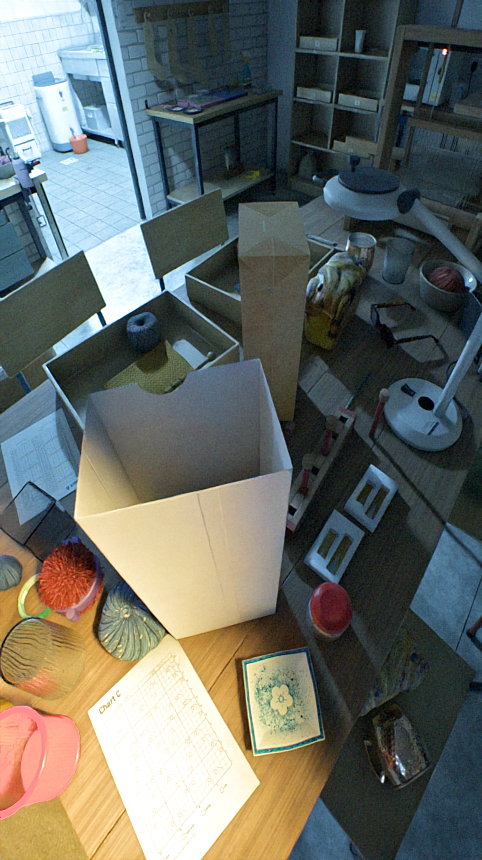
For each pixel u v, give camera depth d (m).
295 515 0.555
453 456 0.647
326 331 0.788
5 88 3.967
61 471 0.655
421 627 0.743
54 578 0.463
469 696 1.026
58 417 0.734
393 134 1.126
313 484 0.585
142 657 0.455
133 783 0.395
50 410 0.748
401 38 0.915
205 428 0.351
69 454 0.677
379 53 2.358
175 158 2.877
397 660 0.588
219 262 1.015
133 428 0.327
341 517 0.570
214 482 0.422
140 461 0.363
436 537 0.559
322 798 0.589
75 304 1.031
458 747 0.956
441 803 0.888
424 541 0.556
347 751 0.626
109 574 0.543
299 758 0.406
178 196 2.883
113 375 0.792
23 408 0.755
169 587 0.337
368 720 0.652
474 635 1.101
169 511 0.239
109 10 2.053
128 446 0.342
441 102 2.146
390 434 0.681
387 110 1.038
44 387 0.790
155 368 0.779
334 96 2.598
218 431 0.359
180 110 2.357
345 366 0.794
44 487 0.636
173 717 0.434
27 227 2.243
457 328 0.866
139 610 0.451
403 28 0.899
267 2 2.824
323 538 0.551
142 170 2.717
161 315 0.906
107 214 3.183
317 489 0.586
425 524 0.573
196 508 0.244
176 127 2.749
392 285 0.983
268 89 2.653
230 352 0.737
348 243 0.943
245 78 2.729
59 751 0.412
